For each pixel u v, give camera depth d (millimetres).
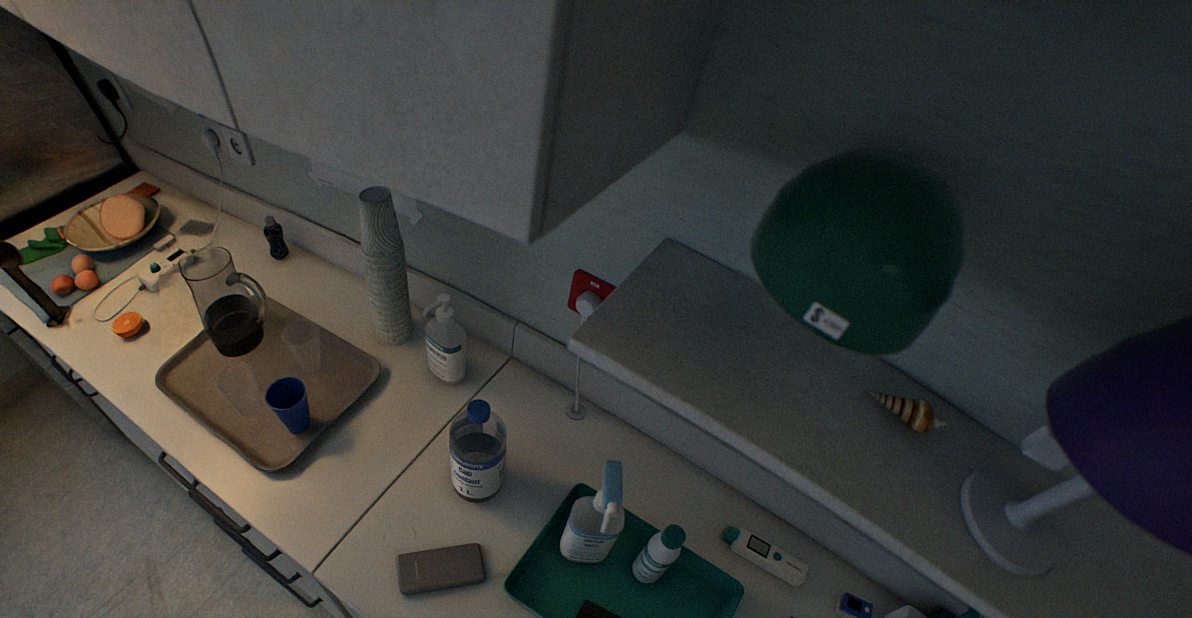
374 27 330
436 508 930
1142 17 348
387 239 852
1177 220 398
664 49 399
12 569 1677
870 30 407
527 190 382
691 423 942
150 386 1001
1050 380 520
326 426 960
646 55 380
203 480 918
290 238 1196
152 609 1674
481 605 863
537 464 984
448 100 350
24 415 1966
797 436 560
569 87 322
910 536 518
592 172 437
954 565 507
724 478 990
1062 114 386
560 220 444
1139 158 385
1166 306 433
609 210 717
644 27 350
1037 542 510
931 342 576
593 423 1034
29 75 1106
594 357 592
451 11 294
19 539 1729
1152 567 529
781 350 617
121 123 1242
